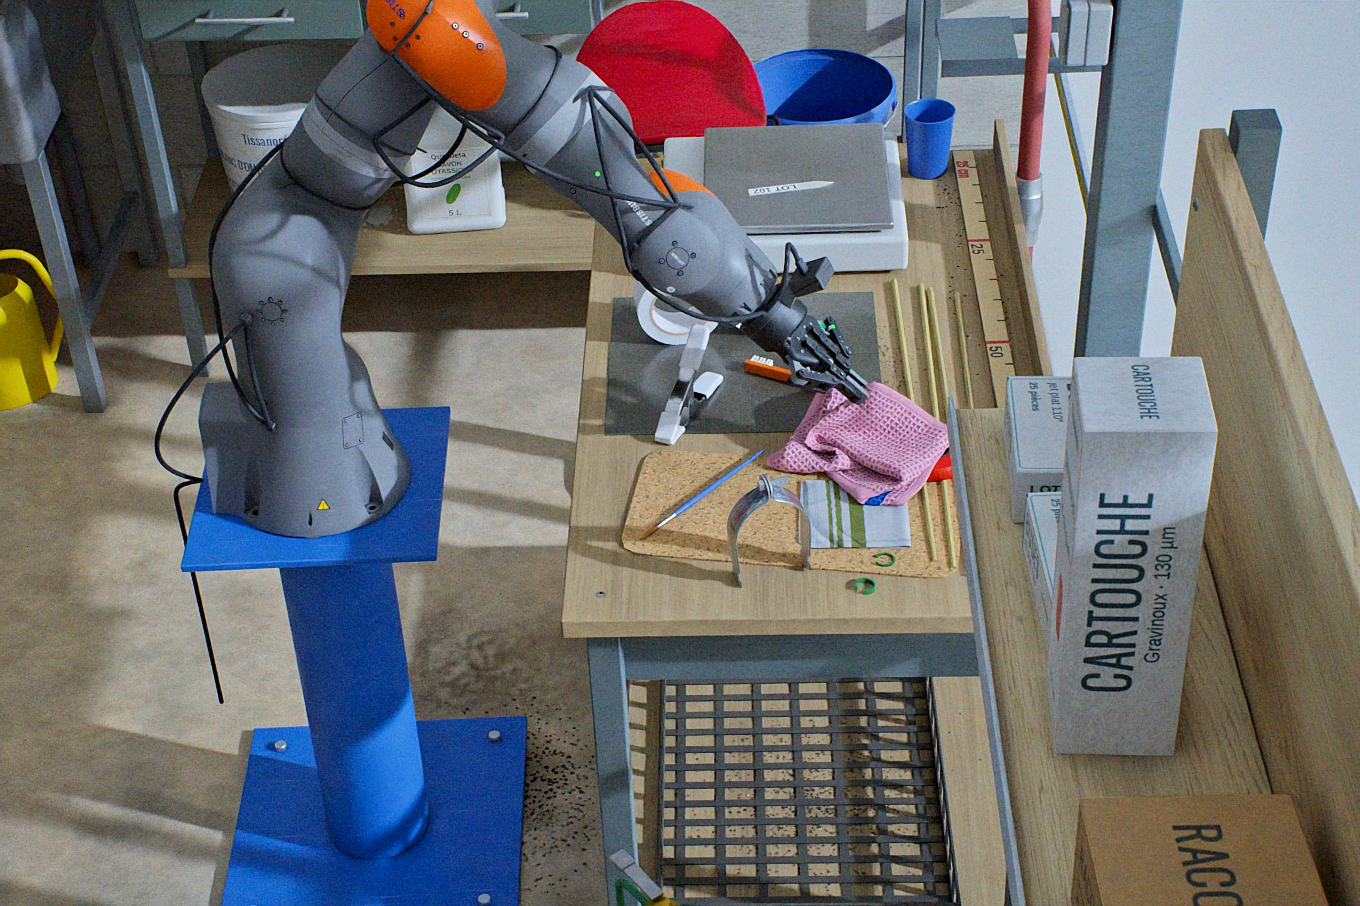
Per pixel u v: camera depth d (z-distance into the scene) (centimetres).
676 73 369.7
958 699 336.4
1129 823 131.1
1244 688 152.3
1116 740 146.8
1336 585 127.9
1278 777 143.3
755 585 260.6
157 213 477.8
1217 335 158.5
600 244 320.8
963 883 308.4
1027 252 304.8
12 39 390.2
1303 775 136.8
